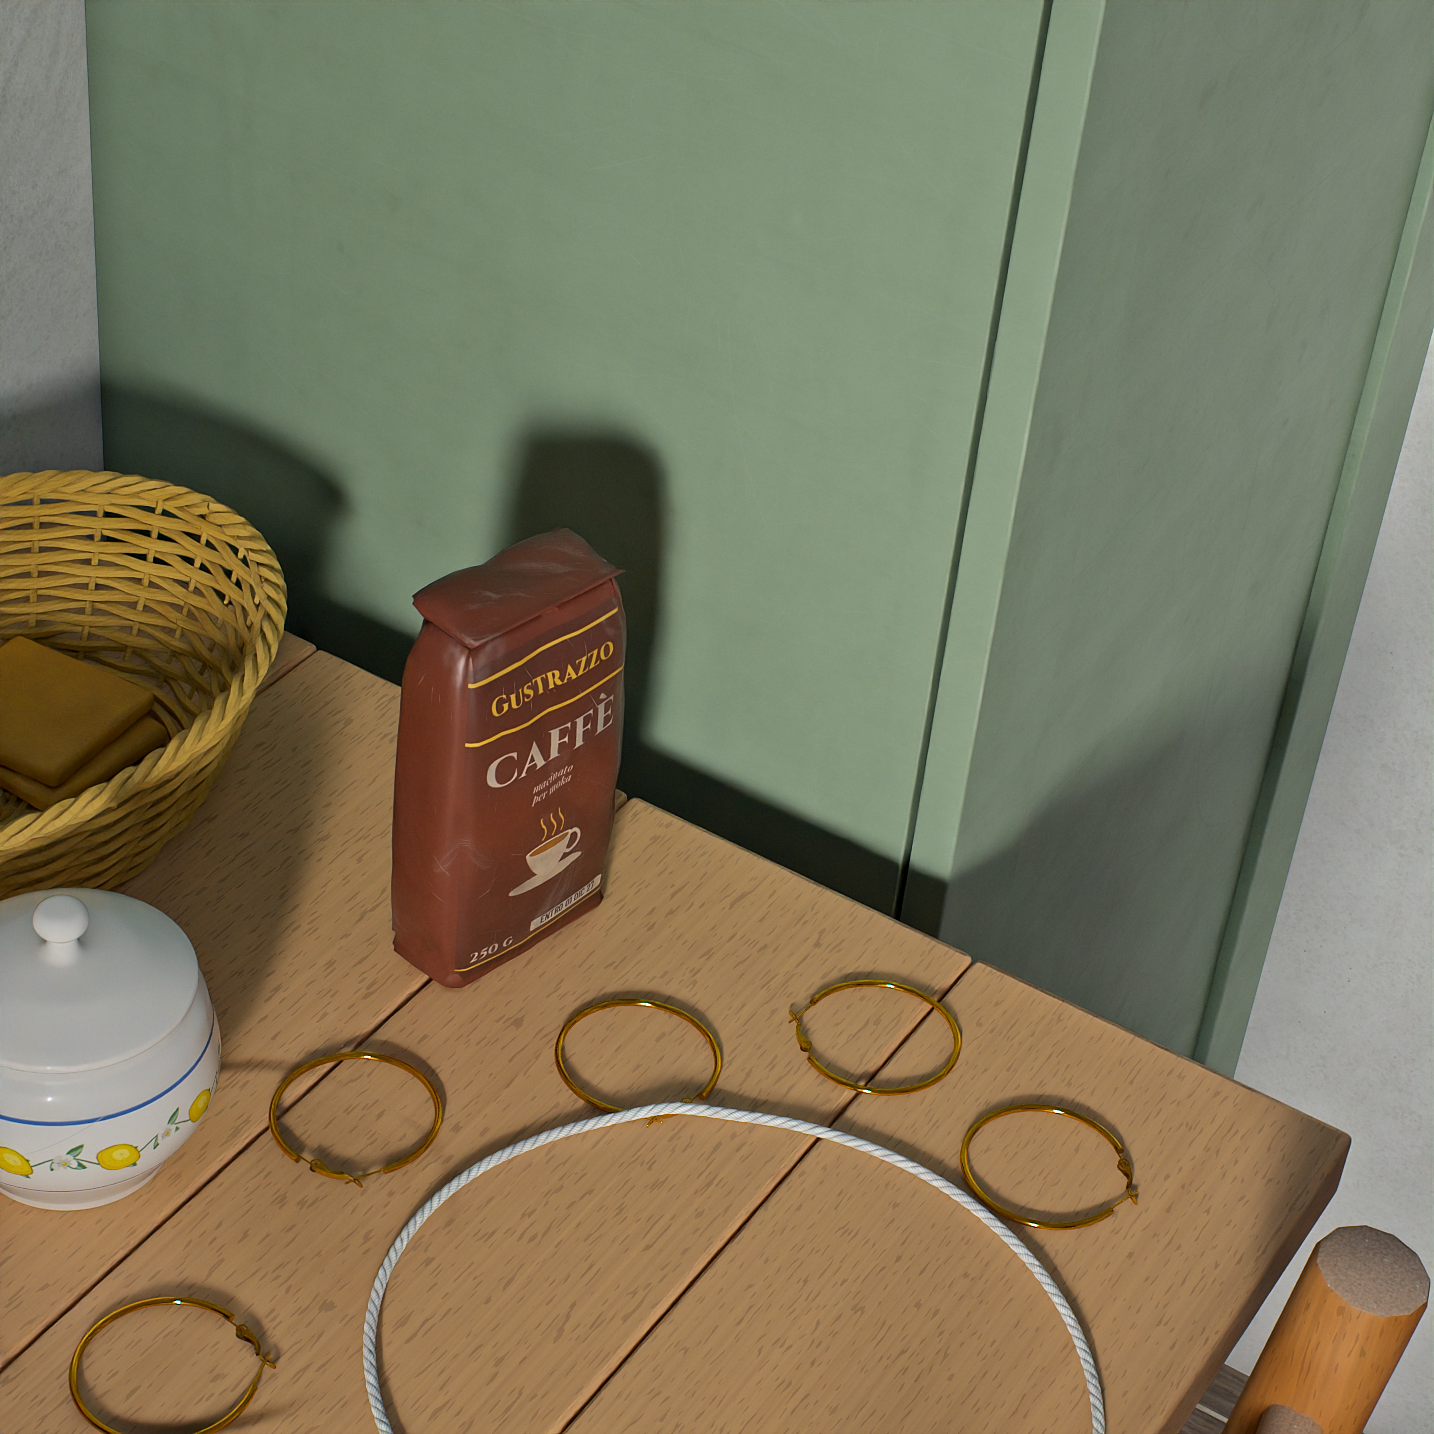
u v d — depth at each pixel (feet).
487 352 3.812
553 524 3.897
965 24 3.208
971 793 3.773
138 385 4.197
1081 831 4.386
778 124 3.401
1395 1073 5.797
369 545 4.103
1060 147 3.225
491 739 3.290
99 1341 3.059
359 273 3.864
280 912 3.586
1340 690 5.439
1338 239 4.329
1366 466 4.906
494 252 3.723
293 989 3.485
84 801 3.342
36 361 4.103
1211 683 4.700
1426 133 4.518
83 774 3.683
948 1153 3.371
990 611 3.585
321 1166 3.258
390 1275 3.161
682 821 3.787
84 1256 3.145
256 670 3.557
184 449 4.211
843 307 3.477
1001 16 3.180
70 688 3.764
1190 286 3.820
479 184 3.683
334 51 3.704
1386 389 4.818
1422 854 5.517
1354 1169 5.974
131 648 3.897
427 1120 3.341
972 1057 3.495
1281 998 5.866
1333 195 4.218
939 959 3.623
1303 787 5.459
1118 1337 3.182
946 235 3.352
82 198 4.050
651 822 3.777
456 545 4.012
